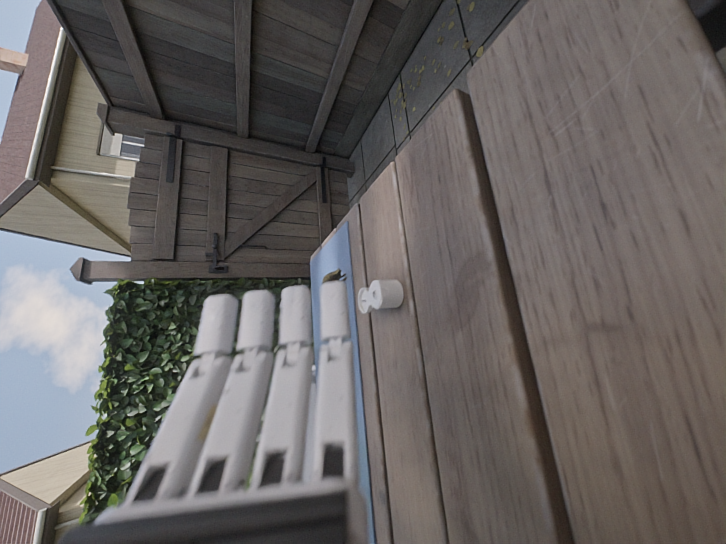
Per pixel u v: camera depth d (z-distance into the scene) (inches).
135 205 57.51
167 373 47.84
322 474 3.17
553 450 4.98
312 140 79.48
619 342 4.09
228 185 67.84
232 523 2.41
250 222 67.19
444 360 7.63
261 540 2.26
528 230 5.42
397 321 9.98
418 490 8.68
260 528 2.39
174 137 63.73
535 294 5.27
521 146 5.57
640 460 3.86
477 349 6.56
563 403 4.79
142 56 52.26
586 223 4.50
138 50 50.61
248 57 53.93
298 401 3.81
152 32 49.14
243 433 3.55
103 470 40.93
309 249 73.67
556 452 4.90
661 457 3.66
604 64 4.30
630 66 4.01
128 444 42.98
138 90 59.97
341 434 3.43
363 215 12.94
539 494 5.17
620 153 4.10
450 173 7.49
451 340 7.38
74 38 48.60
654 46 3.77
